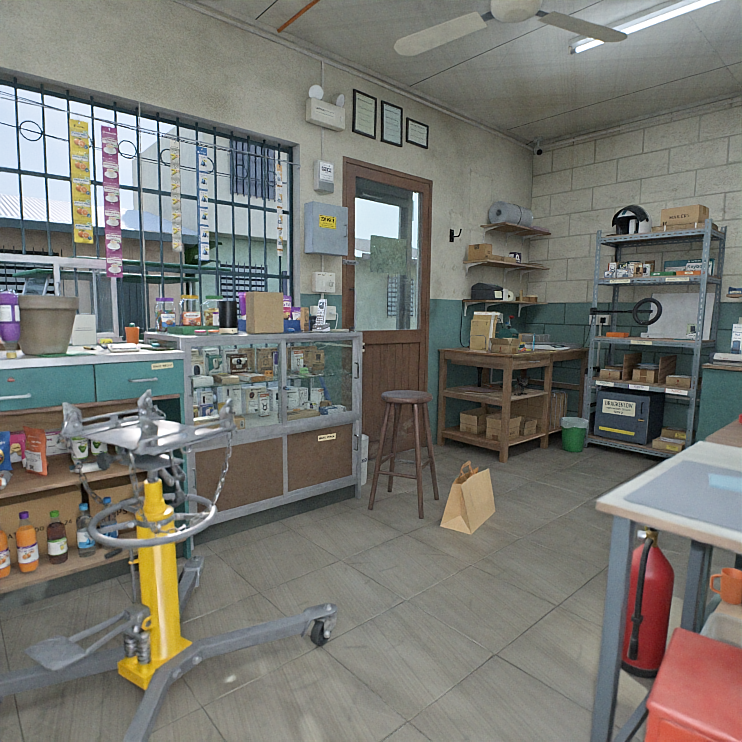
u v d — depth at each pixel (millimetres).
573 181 4328
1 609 1713
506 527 2497
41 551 1917
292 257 3080
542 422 3962
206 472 2232
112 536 1973
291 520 2557
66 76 2118
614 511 864
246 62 2660
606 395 3875
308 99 2896
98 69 2197
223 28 2554
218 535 2329
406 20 2649
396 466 3483
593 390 4346
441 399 3985
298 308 2716
